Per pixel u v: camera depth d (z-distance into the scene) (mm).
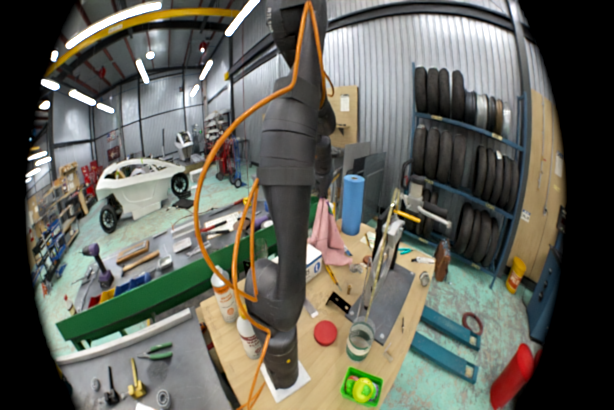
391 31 2123
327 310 625
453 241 1982
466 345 858
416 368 971
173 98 10089
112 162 7518
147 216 3575
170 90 9743
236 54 6669
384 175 3032
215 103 10321
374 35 2394
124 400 192
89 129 5135
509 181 882
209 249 956
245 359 464
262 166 254
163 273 751
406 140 2532
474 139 1542
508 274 1112
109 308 395
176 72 9644
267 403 353
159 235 1063
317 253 774
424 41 1744
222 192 4717
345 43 2905
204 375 393
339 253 880
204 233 1063
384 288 663
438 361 875
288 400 363
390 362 410
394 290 643
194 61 10023
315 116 250
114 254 800
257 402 353
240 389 380
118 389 206
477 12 743
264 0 4394
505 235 1191
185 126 11277
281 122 231
